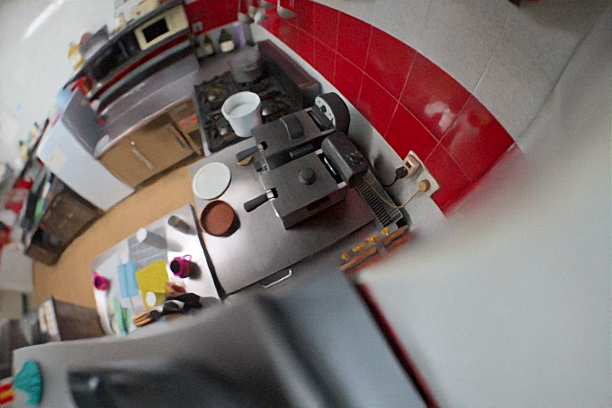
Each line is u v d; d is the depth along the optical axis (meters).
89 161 1.204
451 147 0.503
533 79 0.178
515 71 0.216
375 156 0.919
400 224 0.959
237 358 0.112
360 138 0.969
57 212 1.074
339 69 0.835
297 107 1.143
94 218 1.758
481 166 0.425
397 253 0.182
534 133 0.105
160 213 1.804
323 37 0.799
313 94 1.070
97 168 1.328
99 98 1.250
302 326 0.177
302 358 0.161
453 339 0.075
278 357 0.114
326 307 0.186
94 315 1.018
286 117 0.746
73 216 1.338
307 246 0.783
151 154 1.640
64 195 1.086
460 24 0.275
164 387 0.082
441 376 0.096
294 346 0.164
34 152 0.608
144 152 1.570
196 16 1.309
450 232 0.092
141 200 1.875
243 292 0.763
